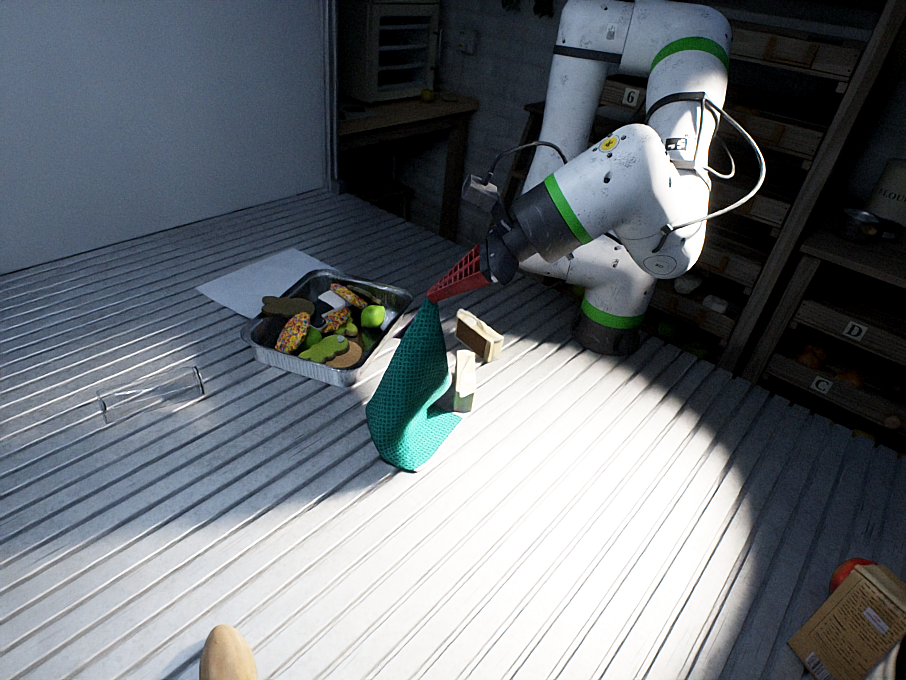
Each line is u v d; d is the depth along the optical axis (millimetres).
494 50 2310
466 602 728
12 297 1189
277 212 1663
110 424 923
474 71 2416
